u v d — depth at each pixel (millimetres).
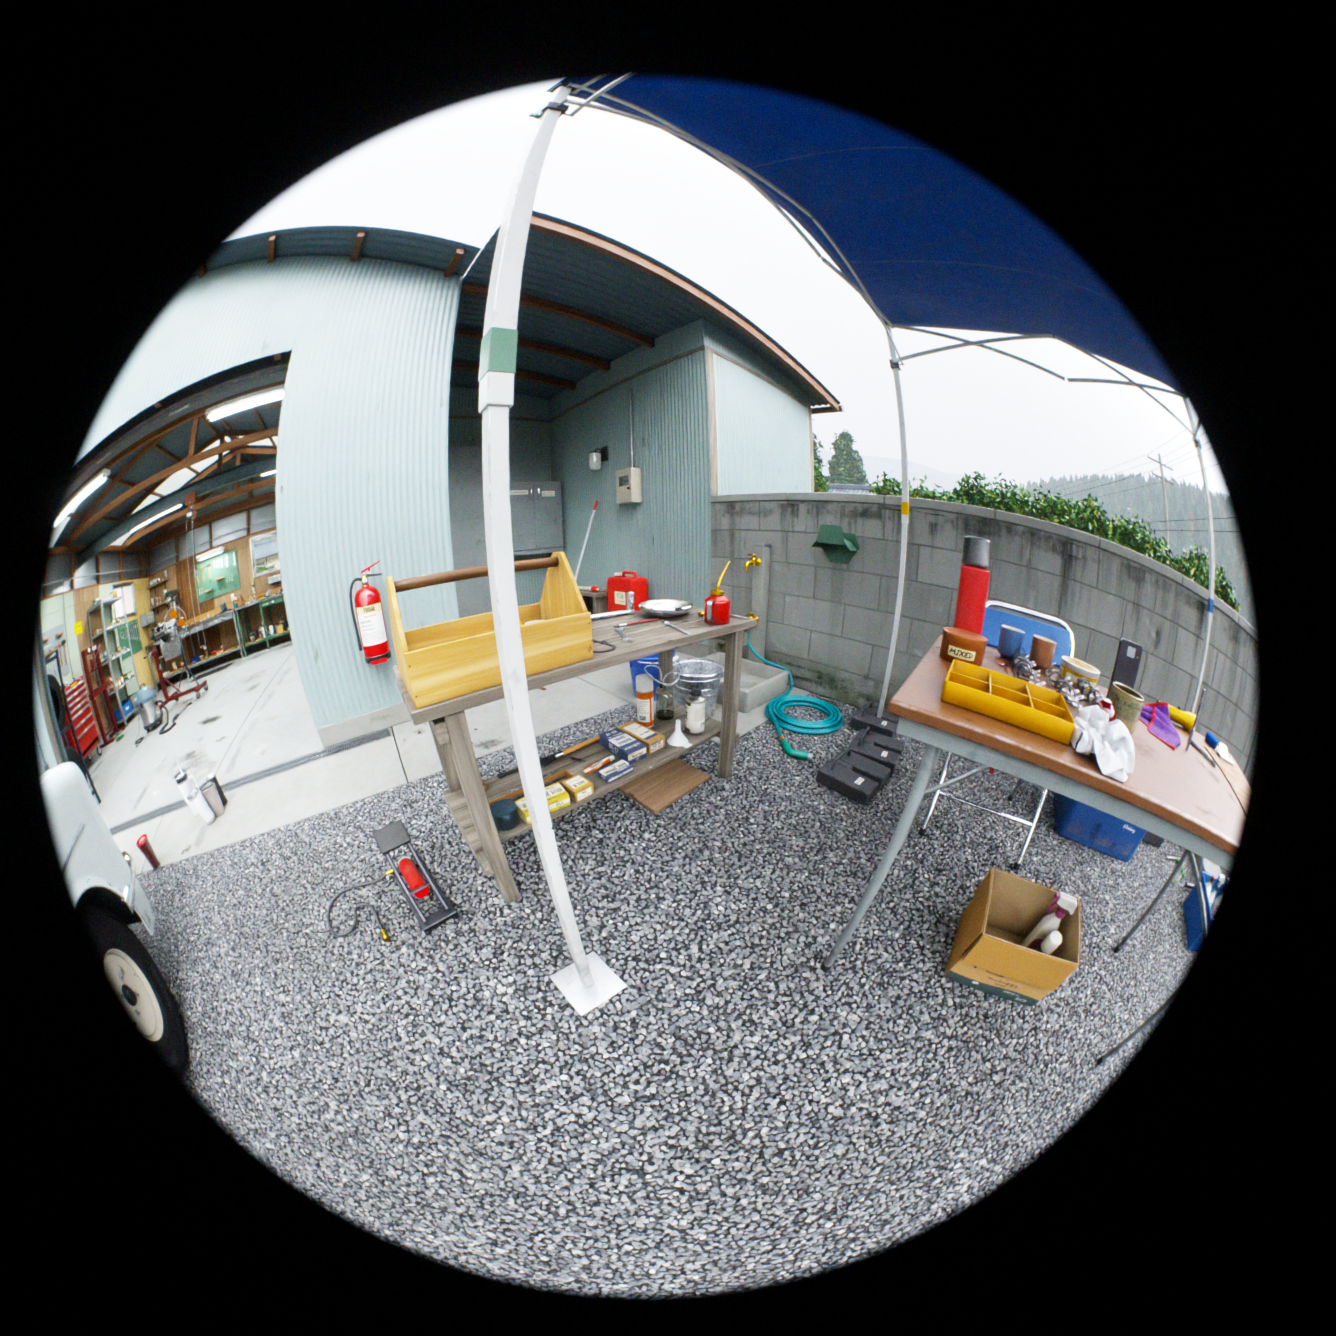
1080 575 855
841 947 628
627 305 1756
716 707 2079
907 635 1686
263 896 689
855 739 1572
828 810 1237
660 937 825
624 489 2856
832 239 519
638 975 722
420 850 1064
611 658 916
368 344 1077
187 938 338
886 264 537
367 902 819
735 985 678
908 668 1723
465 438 3070
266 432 1979
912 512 1470
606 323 1938
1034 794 1061
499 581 366
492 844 828
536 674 804
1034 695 401
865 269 623
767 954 752
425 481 1650
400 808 1252
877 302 831
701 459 2350
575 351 2422
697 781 1427
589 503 3438
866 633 1869
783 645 2314
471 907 880
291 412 970
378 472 1457
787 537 2078
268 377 856
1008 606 941
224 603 3494
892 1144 197
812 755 1528
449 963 699
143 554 1918
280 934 594
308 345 827
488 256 1029
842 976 651
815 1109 350
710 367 2048
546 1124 353
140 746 1180
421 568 1803
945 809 1133
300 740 1678
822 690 2177
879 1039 465
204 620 3237
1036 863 747
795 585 2132
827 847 1073
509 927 834
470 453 3043
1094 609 828
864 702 1976
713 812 1290
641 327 2054
